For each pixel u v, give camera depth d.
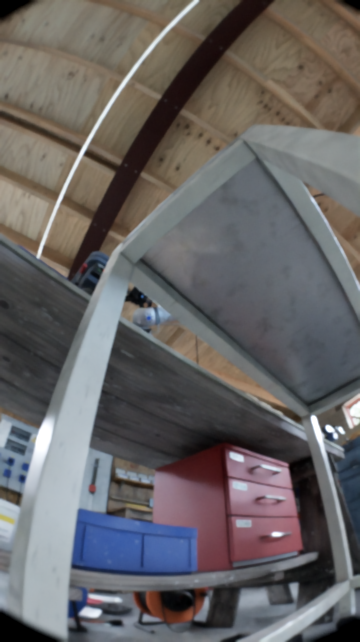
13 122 1.668
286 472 0.939
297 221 0.480
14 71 1.433
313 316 0.632
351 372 0.790
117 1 1.040
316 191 2.284
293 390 0.834
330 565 0.603
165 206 0.436
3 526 0.286
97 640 0.368
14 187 2.178
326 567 0.607
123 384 0.697
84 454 0.220
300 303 0.606
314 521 0.840
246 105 1.818
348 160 0.130
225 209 0.468
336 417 4.009
